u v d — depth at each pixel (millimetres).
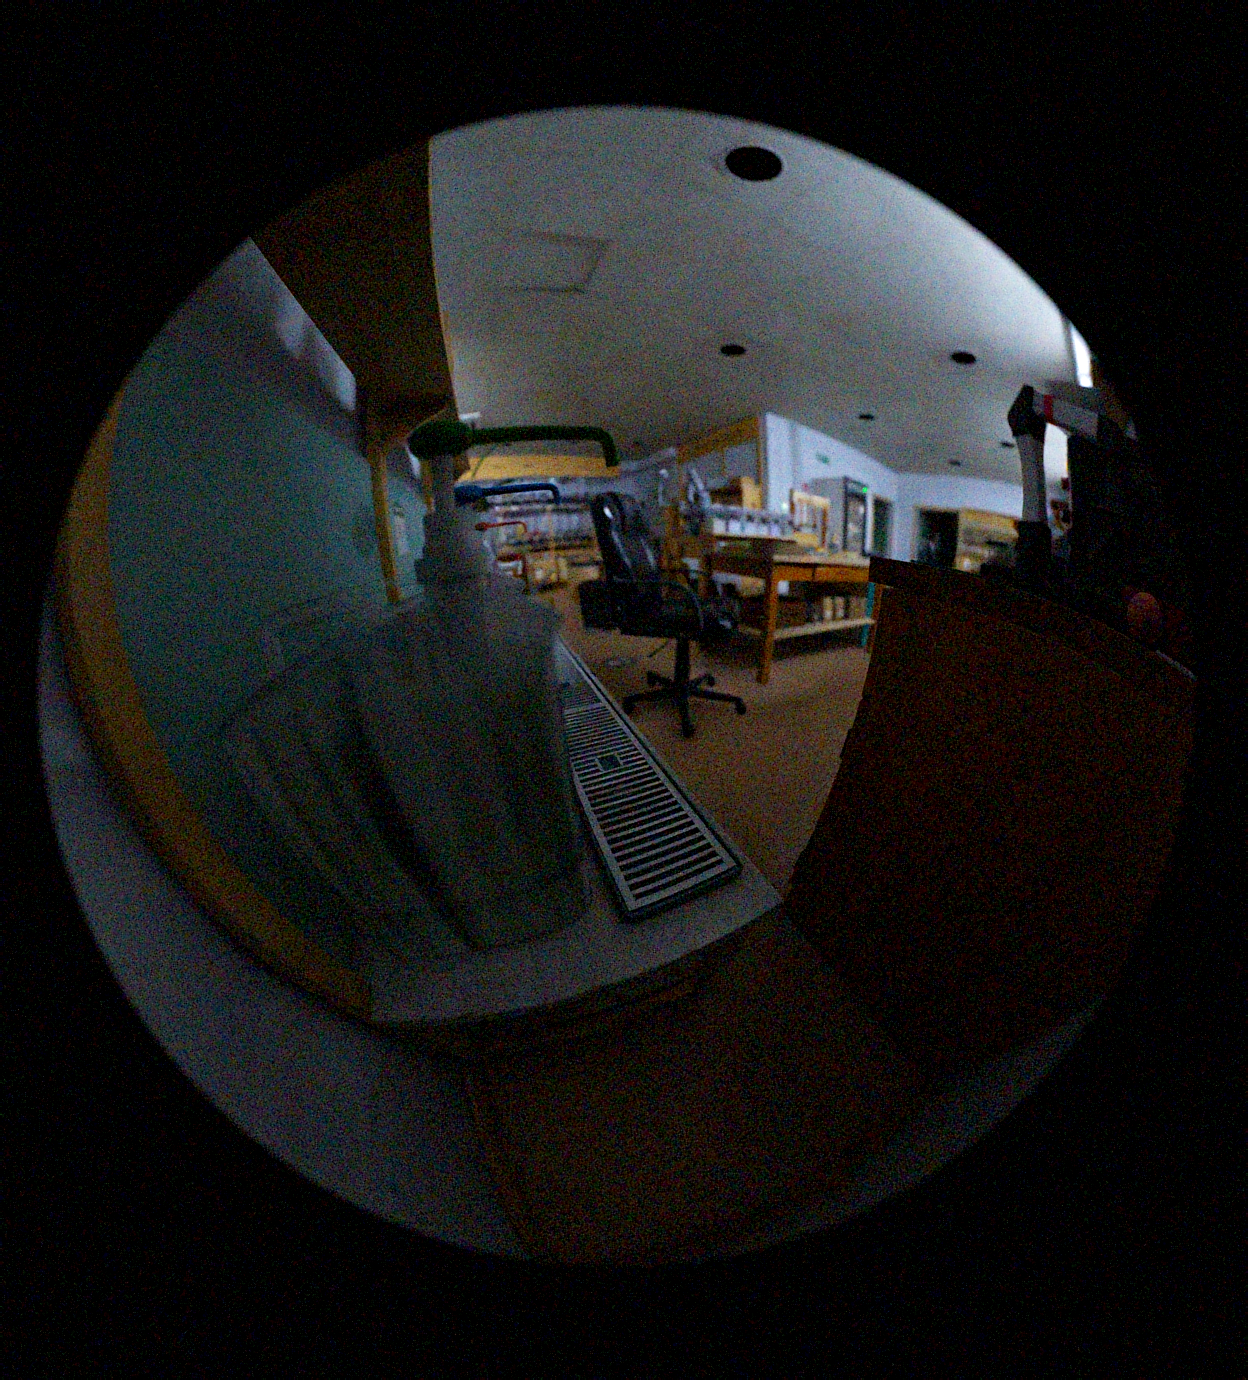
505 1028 390
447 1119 166
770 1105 245
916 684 345
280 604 272
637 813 463
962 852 267
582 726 720
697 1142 201
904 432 2653
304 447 273
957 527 5269
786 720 1531
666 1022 466
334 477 389
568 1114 274
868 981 390
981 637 241
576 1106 292
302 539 315
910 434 2630
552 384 2665
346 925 256
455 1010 211
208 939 71
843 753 496
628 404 3384
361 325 201
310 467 304
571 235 654
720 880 345
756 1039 394
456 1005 216
